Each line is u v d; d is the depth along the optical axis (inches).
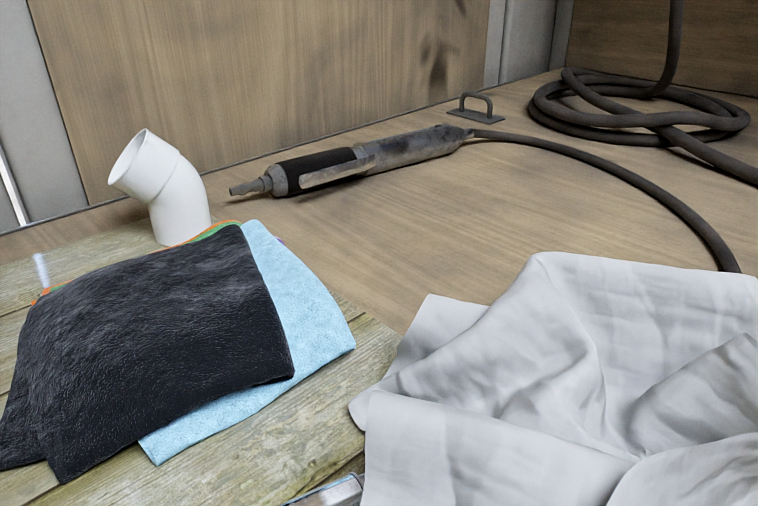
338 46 28.90
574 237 19.08
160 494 10.52
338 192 22.59
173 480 10.78
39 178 21.53
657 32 36.79
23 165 20.98
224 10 24.01
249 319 12.57
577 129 27.77
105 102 22.01
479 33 36.39
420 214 20.76
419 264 17.68
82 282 14.24
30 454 11.00
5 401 12.66
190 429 11.40
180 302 13.18
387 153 23.61
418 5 31.76
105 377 11.49
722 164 23.47
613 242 18.75
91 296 13.56
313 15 27.18
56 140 21.46
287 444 11.50
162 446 11.01
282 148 28.76
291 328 13.11
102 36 21.09
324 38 28.11
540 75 39.80
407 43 32.23
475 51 36.77
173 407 11.07
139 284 13.88
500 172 24.21
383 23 30.44
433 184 23.17
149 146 17.16
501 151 26.46
